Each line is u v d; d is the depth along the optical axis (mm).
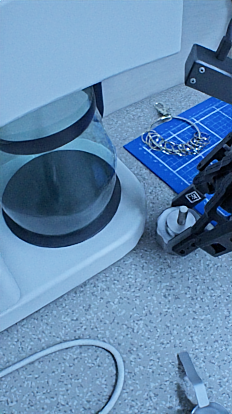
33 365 305
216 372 293
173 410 275
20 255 332
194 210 403
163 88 547
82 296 347
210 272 356
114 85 481
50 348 310
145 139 471
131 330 324
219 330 318
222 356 302
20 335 324
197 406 258
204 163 362
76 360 308
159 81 529
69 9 138
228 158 309
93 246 335
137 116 506
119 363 300
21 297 306
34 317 335
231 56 586
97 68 174
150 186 426
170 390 287
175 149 457
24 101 162
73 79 171
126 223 349
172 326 324
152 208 407
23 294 308
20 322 332
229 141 341
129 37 170
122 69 185
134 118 503
